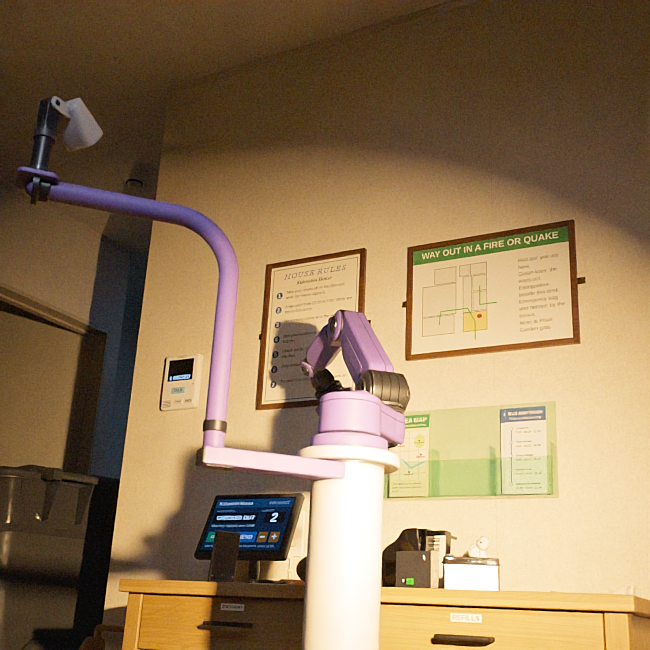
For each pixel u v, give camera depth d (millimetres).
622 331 2057
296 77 2831
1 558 2908
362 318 1781
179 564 2461
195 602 1912
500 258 2260
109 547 3172
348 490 1330
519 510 2043
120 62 2982
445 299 2301
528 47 2432
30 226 3940
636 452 1956
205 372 2632
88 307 4209
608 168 2203
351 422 1372
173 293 2797
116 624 2502
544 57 2397
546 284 2176
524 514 2035
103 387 4237
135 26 2795
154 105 3221
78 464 4110
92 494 3162
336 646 1257
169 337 2747
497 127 2400
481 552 1929
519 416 2086
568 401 2067
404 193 2482
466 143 2433
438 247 2359
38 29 2836
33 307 3981
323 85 2763
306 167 2691
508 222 2293
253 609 1837
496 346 2183
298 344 2486
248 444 2474
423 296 2336
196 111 3012
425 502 2162
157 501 2568
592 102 2282
